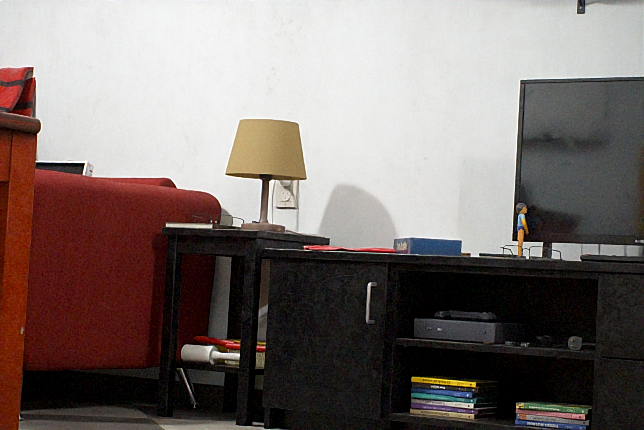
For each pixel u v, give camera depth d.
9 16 5.409
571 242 3.970
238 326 4.748
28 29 5.357
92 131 5.172
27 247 3.427
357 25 4.650
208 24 4.947
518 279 4.298
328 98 4.687
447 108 4.470
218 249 4.396
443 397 4.045
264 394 4.249
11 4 5.408
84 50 5.215
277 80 4.791
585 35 4.258
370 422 4.139
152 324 4.567
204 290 4.779
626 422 3.696
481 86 4.417
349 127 4.641
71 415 4.331
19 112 5.292
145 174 5.040
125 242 4.432
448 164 4.455
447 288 4.323
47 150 5.272
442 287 4.297
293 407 4.196
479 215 4.392
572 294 4.210
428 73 4.511
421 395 4.077
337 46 4.683
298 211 4.716
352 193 4.619
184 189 4.784
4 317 3.368
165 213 4.579
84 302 4.305
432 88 4.500
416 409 4.085
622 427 3.701
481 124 4.408
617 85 3.937
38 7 5.339
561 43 4.295
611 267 3.730
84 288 4.299
